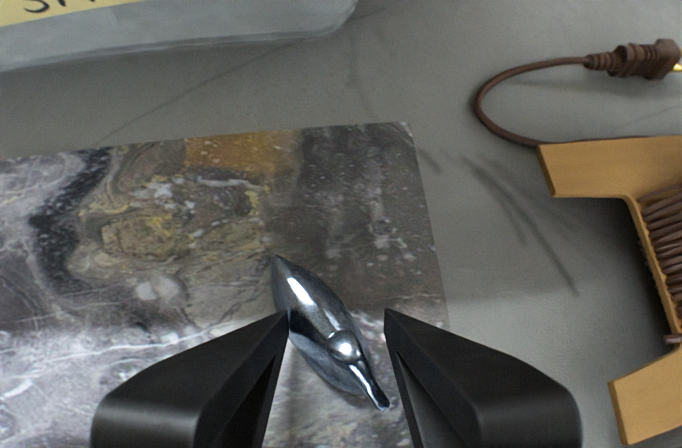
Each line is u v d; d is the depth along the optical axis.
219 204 0.165
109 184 0.165
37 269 0.149
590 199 0.178
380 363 0.145
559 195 0.153
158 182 0.167
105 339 0.141
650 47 0.193
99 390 0.134
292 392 0.140
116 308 0.146
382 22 0.212
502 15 0.221
